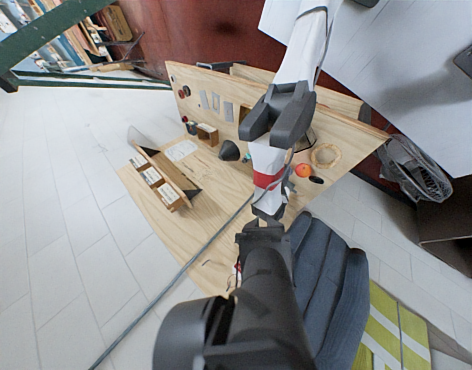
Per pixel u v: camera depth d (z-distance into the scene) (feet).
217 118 2.504
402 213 2.826
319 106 1.294
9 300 1.452
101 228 2.166
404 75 0.734
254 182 0.836
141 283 1.755
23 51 1.721
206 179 2.955
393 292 1.846
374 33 0.711
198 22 3.908
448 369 1.209
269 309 0.239
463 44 0.538
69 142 3.581
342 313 1.334
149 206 2.451
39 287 1.574
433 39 0.587
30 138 3.613
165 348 0.258
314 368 0.182
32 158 3.081
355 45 0.798
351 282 1.525
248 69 3.346
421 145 0.867
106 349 1.317
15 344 1.240
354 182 3.346
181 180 2.889
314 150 1.561
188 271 1.863
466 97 0.620
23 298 1.484
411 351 1.259
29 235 1.960
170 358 0.243
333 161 1.478
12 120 4.255
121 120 4.500
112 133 3.964
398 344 1.286
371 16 0.677
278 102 0.614
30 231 2.000
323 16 0.481
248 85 1.632
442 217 2.048
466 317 1.656
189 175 2.991
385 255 2.206
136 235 2.160
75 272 1.734
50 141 3.567
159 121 4.539
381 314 1.477
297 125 0.514
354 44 0.798
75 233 2.066
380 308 1.522
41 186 2.575
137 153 3.431
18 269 1.663
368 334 1.355
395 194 3.180
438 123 0.749
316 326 1.286
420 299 1.792
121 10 5.926
